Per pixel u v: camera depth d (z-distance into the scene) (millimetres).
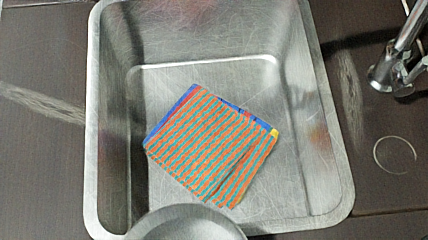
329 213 554
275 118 793
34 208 558
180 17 749
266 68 839
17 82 639
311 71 659
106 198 607
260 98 811
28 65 651
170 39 791
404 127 608
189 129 756
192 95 788
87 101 624
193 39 797
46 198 564
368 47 666
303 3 701
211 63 844
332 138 599
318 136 648
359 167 582
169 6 725
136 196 730
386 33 677
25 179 575
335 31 679
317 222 549
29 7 699
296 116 760
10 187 570
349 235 543
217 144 743
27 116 615
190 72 835
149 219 399
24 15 692
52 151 592
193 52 827
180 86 822
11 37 673
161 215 406
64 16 691
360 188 570
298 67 726
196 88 793
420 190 569
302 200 727
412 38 544
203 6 733
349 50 663
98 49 663
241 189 727
